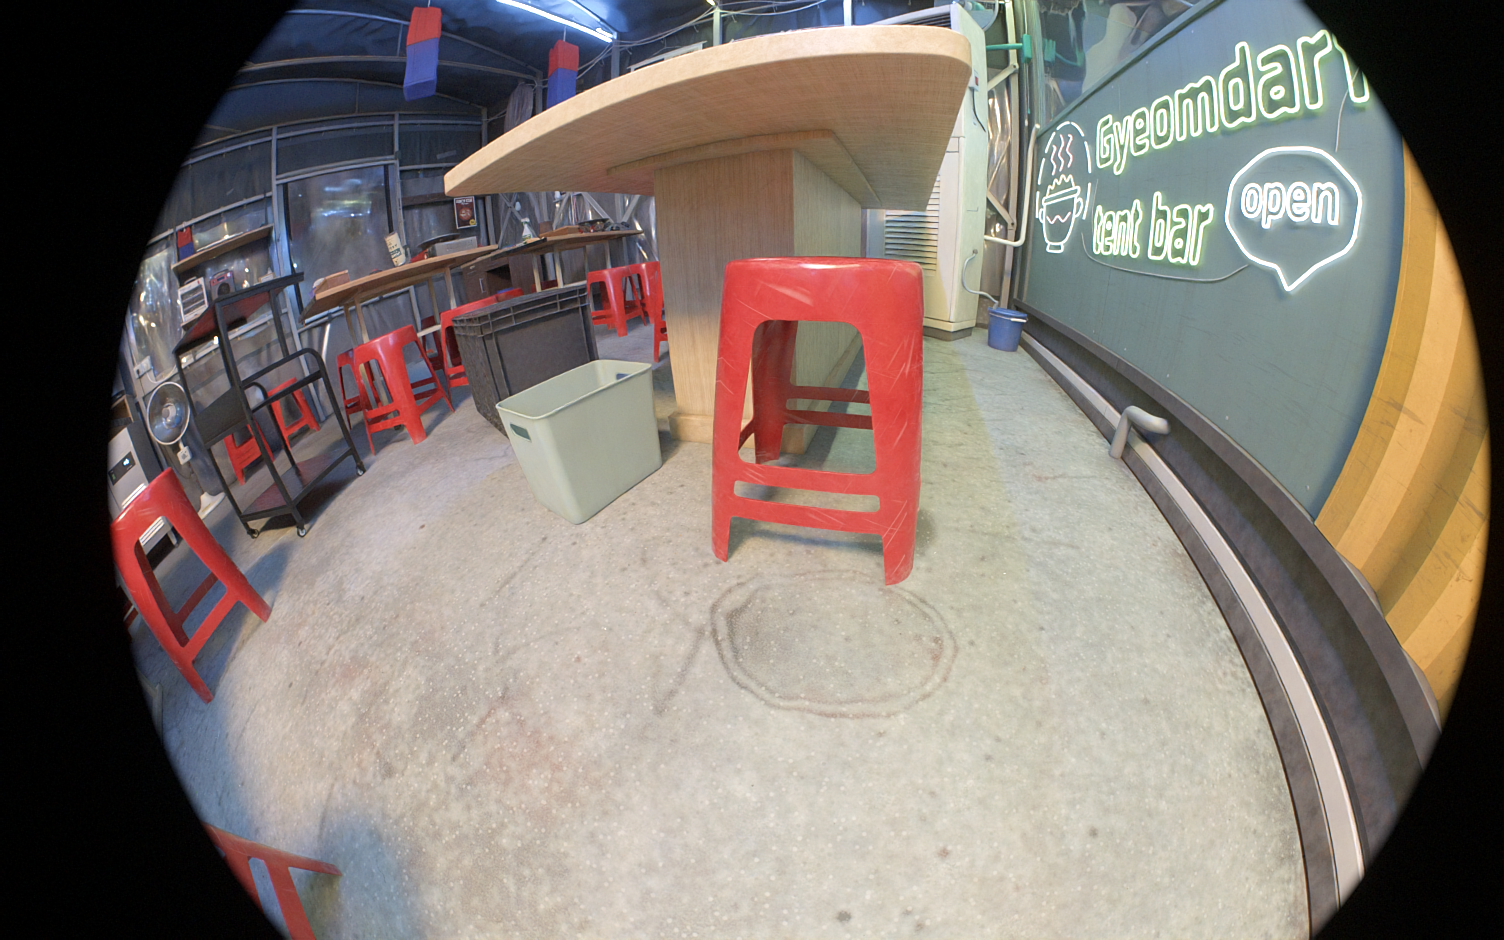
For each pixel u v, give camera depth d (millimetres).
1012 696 422
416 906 122
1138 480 847
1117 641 461
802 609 570
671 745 385
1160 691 370
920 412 527
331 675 326
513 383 1021
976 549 666
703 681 465
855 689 455
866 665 485
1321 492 257
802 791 344
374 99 1040
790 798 337
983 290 3544
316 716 252
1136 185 730
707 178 682
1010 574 608
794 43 267
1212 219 455
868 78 322
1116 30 939
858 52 262
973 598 571
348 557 577
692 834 296
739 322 478
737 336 486
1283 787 155
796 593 597
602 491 765
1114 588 551
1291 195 211
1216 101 280
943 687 447
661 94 338
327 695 292
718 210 718
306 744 204
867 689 454
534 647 482
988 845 268
